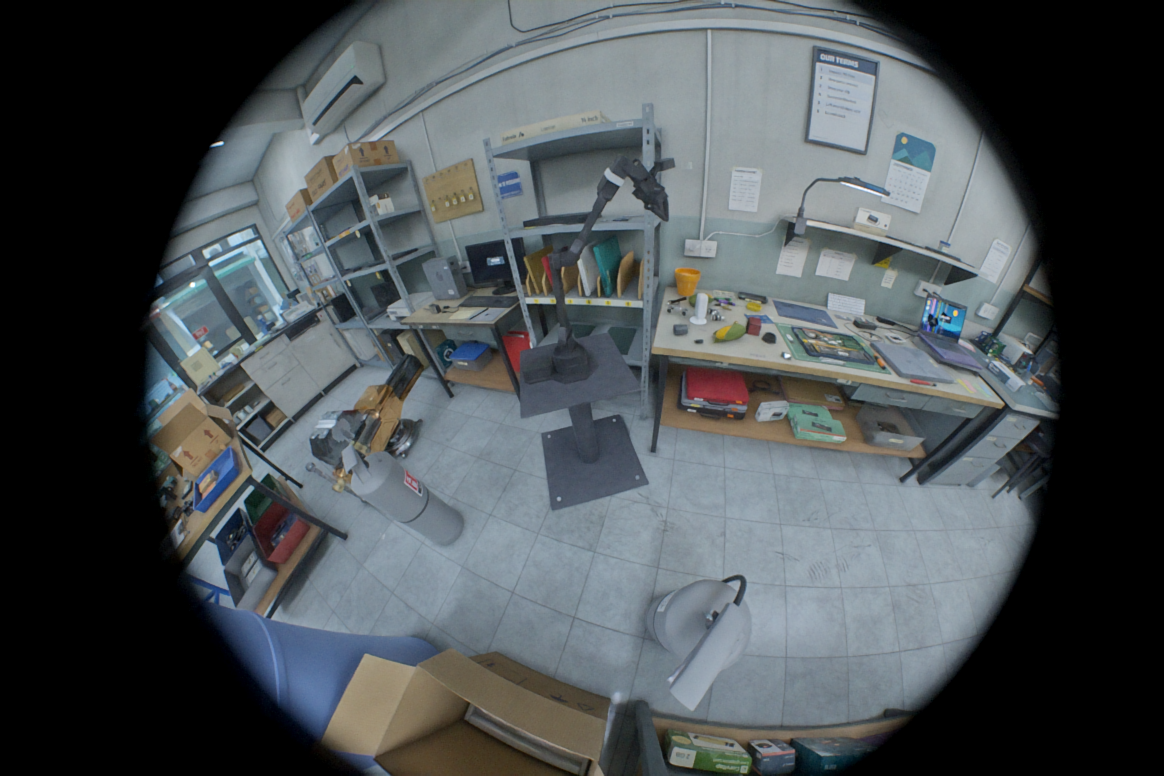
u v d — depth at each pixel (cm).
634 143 90.2
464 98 90.8
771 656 61.3
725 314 110.2
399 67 75.9
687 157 94.5
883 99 44.8
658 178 105.0
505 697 37.4
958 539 64.4
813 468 121.1
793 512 104.9
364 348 232.2
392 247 174.1
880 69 36.9
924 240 72.2
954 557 59.6
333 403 202.6
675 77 71.1
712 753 29.2
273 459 143.8
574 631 78.3
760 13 41.2
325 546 96.1
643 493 124.7
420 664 37.4
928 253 63.3
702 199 105.8
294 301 251.3
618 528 111.7
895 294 95.5
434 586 89.7
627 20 56.6
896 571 68.7
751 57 56.0
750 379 150.0
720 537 102.6
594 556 102.2
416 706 32.8
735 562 92.9
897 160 58.1
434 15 55.1
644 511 117.2
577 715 36.8
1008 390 48.6
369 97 88.3
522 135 77.5
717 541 101.5
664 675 63.4
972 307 74.2
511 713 32.8
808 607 71.4
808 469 121.2
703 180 99.6
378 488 70.0
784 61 52.5
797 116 66.4
